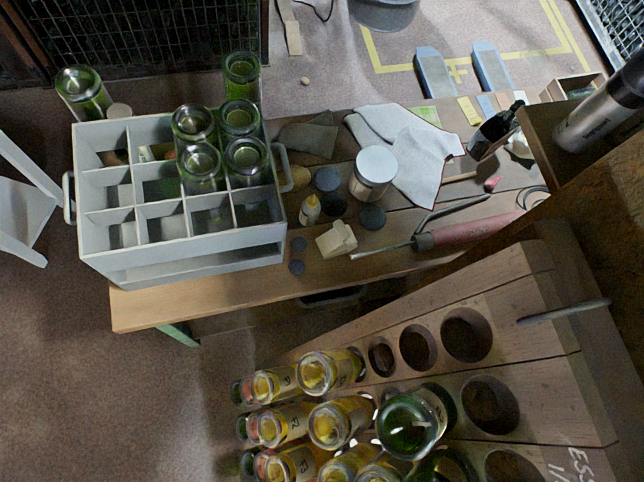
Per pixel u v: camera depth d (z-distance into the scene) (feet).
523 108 2.450
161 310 3.283
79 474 5.346
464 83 8.294
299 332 6.276
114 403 5.663
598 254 1.895
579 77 7.972
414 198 3.850
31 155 6.716
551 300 1.704
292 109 7.603
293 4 8.461
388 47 8.374
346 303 5.767
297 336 6.252
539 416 1.750
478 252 2.877
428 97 7.964
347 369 2.909
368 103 7.851
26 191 5.909
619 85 1.943
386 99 7.933
